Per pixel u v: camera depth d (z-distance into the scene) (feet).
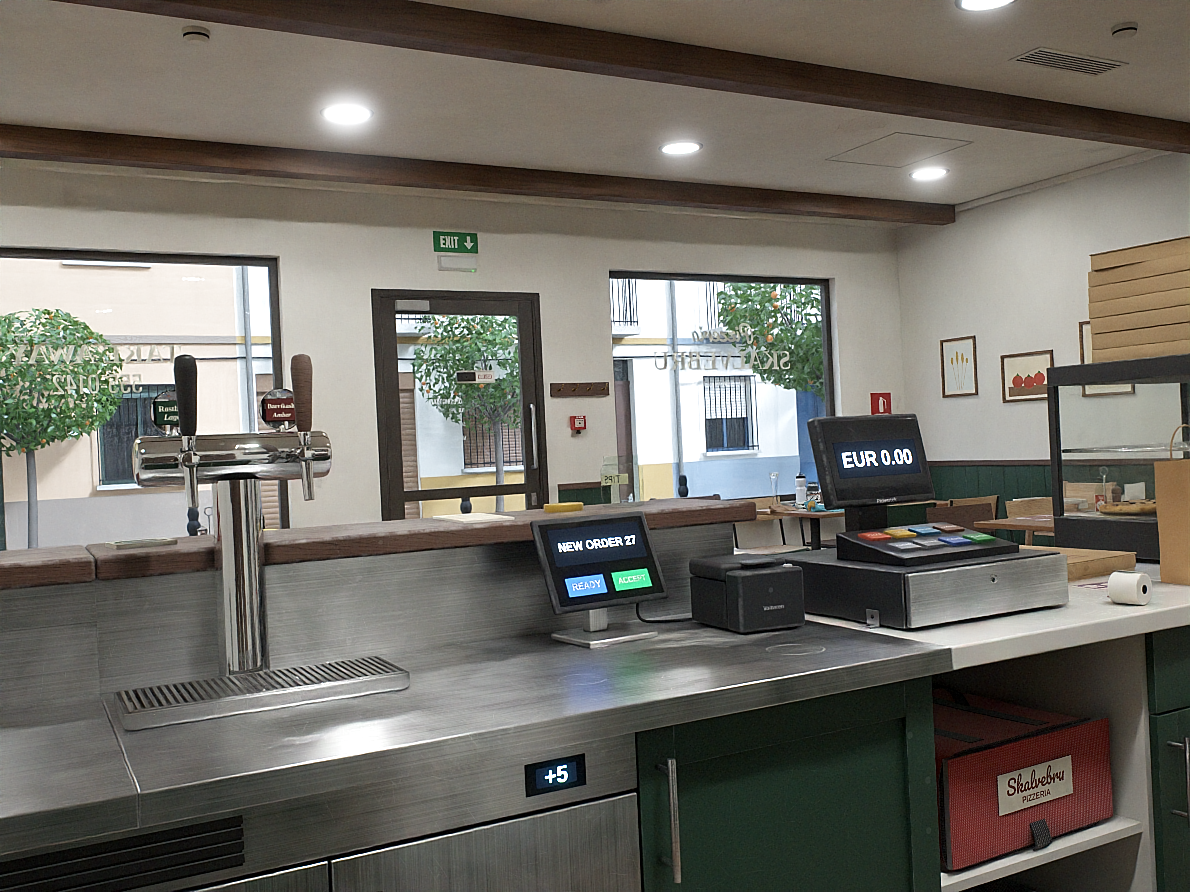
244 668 5.637
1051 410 9.416
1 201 18.773
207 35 13.583
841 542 6.988
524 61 14.042
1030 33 15.092
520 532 6.567
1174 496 7.576
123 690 5.252
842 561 6.915
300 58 14.727
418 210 22.328
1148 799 6.738
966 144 20.860
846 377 27.596
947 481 27.268
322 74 15.384
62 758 4.391
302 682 5.572
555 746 4.671
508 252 23.258
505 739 4.562
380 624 6.314
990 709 7.149
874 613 6.472
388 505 21.874
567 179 21.513
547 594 6.823
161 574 5.615
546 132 18.752
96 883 3.899
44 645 5.494
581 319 24.053
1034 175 23.769
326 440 5.890
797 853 5.402
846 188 24.167
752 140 19.879
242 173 18.869
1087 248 23.506
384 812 4.401
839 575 6.747
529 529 6.595
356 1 12.692
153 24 13.356
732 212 25.844
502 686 5.332
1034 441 24.935
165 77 15.207
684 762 5.073
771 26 14.380
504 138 18.995
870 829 5.628
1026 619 6.476
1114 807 6.941
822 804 5.483
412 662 6.049
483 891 4.587
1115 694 6.900
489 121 17.967
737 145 20.172
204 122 17.304
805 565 7.034
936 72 16.560
